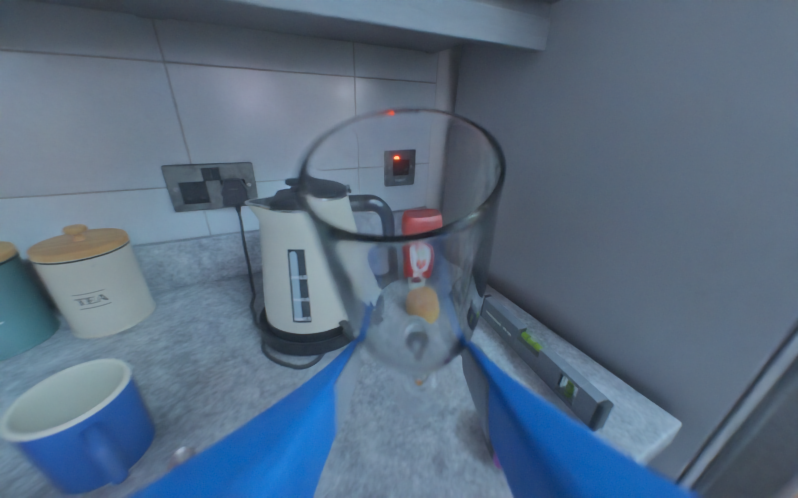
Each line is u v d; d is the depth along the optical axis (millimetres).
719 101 301
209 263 598
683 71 322
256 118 546
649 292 386
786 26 258
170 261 566
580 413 347
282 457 62
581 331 483
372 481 286
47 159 449
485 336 477
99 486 269
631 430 338
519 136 530
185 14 413
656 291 379
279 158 590
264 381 388
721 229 315
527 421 73
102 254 422
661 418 353
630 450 318
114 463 240
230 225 598
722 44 293
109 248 429
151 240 549
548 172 490
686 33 315
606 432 336
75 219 490
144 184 512
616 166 396
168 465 287
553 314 527
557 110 458
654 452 339
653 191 364
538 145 498
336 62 568
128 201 512
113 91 452
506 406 82
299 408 80
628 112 374
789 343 294
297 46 531
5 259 396
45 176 455
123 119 469
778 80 266
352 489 279
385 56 602
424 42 539
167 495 51
